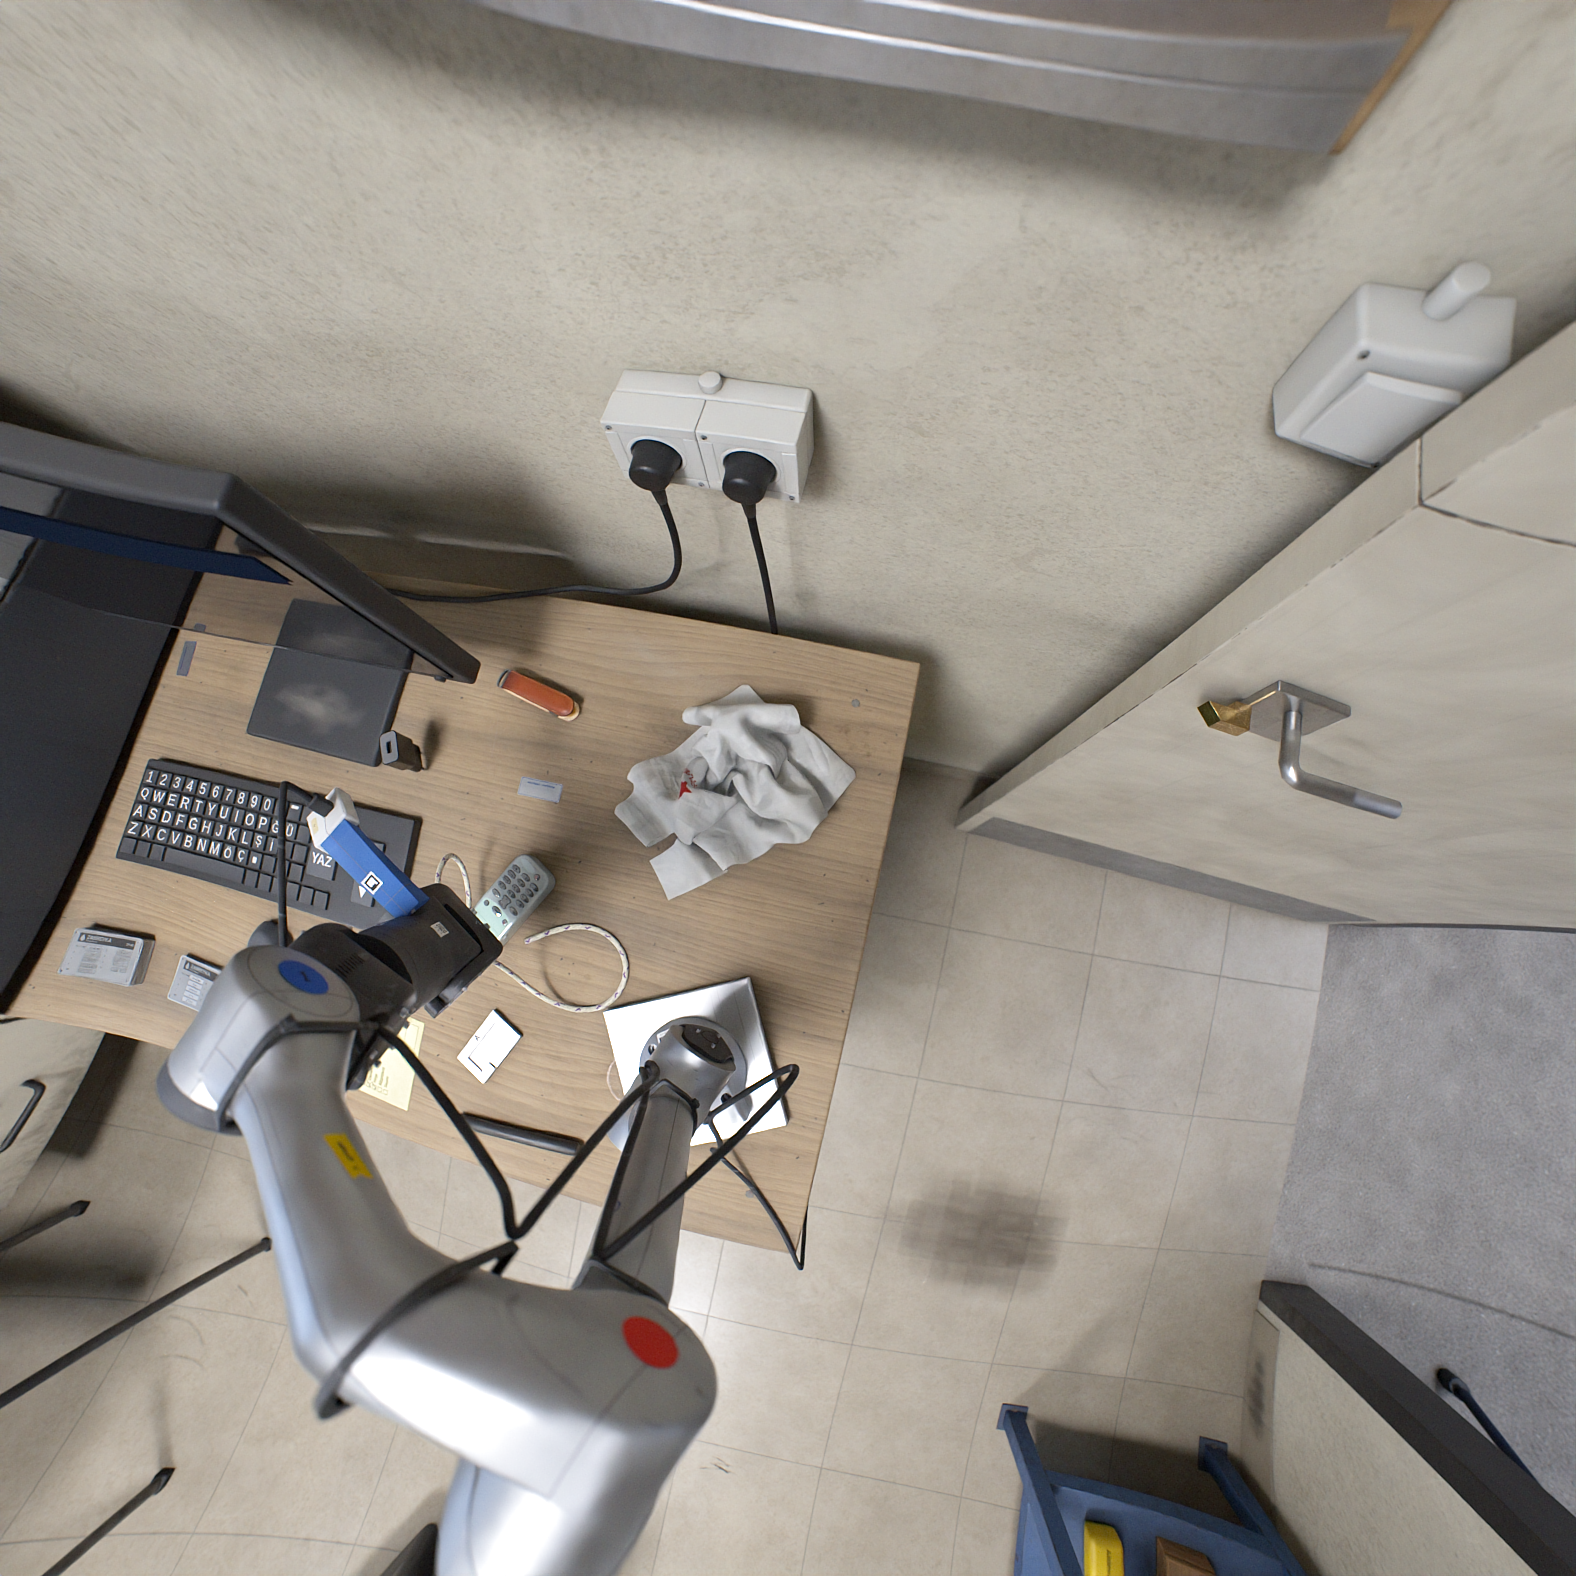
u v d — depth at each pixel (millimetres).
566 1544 161
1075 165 247
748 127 258
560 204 310
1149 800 843
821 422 475
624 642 729
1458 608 298
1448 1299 1284
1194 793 760
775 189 287
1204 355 326
